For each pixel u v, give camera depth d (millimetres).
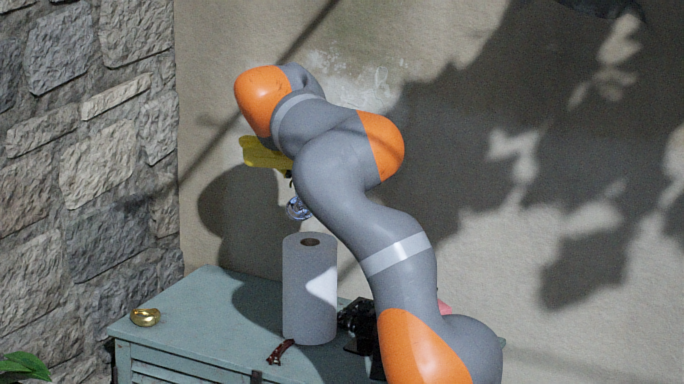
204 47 3937
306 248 3657
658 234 3500
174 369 3747
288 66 3392
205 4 3895
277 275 4050
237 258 4096
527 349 3757
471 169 3678
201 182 4075
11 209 3533
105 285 3902
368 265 3002
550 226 3624
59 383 3804
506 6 3505
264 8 3815
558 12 3450
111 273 3927
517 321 3746
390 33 3669
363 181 3015
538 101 3540
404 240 2982
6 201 3513
